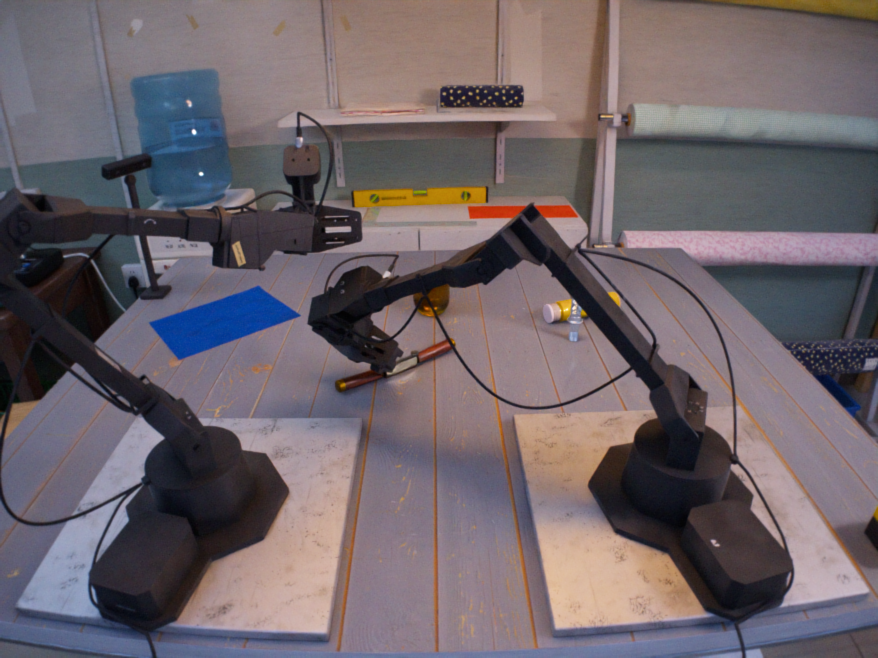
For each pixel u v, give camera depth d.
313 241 0.752
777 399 0.932
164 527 0.619
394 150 1.894
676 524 0.667
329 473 0.782
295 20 1.694
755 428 0.841
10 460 0.813
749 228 2.027
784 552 0.565
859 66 1.740
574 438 0.839
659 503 0.669
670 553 0.636
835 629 0.575
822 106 1.811
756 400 0.932
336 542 0.673
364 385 1.003
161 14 1.667
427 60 1.760
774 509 0.691
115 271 2.081
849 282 2.132
